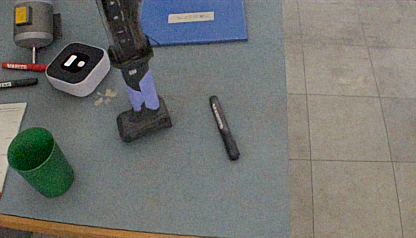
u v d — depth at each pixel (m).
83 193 0.625
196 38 0.811
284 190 0.602
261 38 0.809
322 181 1.426
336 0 2.056
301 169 1.464
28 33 0.771
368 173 1.426
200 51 0.799
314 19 1.969
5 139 0.697
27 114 0.737
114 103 0.734
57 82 0.738
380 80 1.694
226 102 0.715
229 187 0.613
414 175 1.399
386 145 1.491
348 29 1.909
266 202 0.593
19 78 0.800
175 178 0.630
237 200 0.599
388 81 1.687
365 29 1.902
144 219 0.591
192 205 0.600
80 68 0.744
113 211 0.602
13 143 0.577
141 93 0.608
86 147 0.679
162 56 0.799
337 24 1.936
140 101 0.622
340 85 1.693
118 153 0.667
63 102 0.747
